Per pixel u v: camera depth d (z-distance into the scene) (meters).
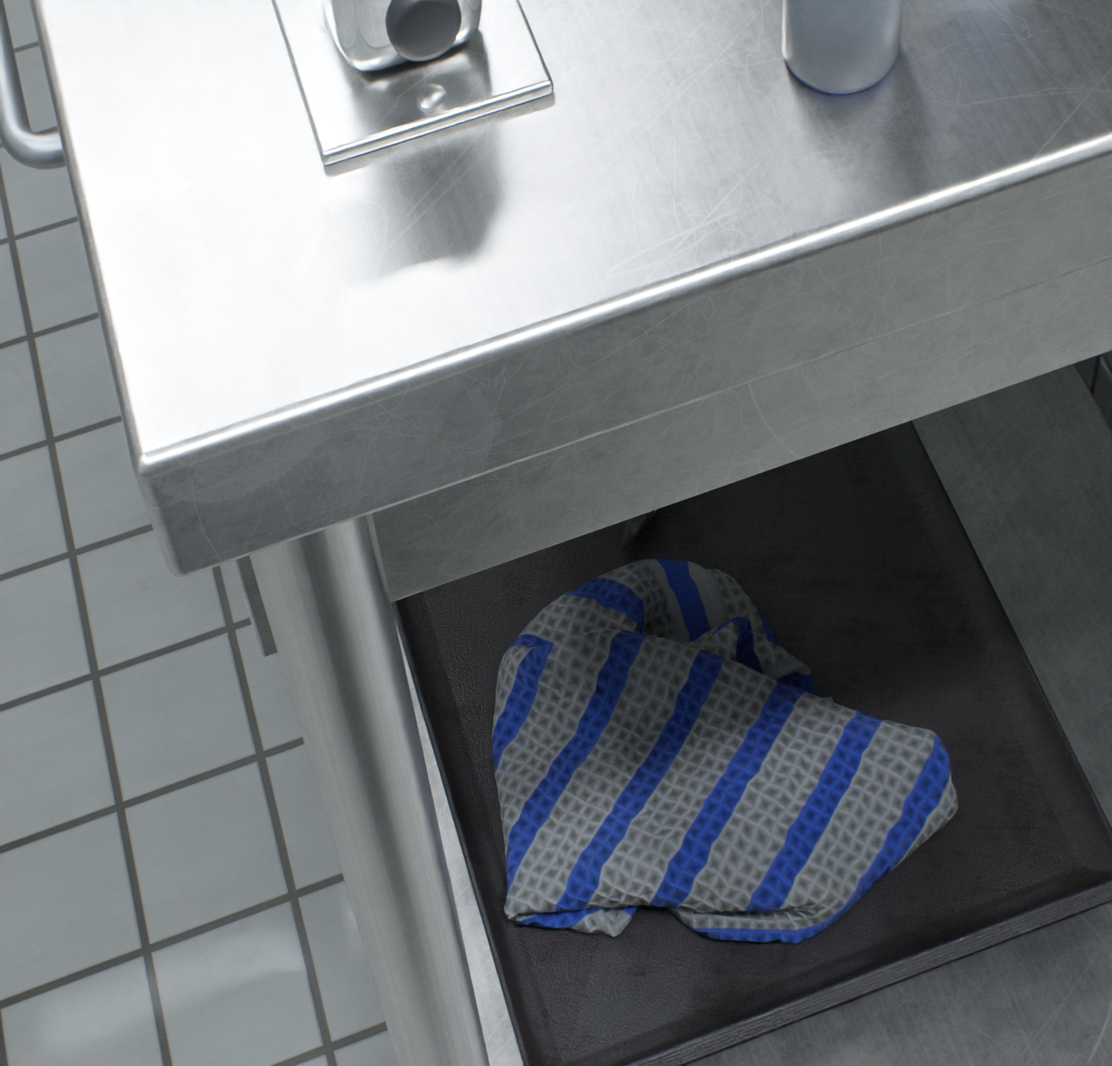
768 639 1.149
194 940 1.335
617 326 0.466
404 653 1.200
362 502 0.480
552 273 0.469
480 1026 0.766
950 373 0.626
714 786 1.066
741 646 1.140
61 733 1.426
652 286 0.466
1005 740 1.119
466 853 1.090
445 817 1.141
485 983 1.087
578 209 0.479
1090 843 1.079
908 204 0.474
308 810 1.380
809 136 0.487
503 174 0.487
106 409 1.579
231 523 0.470
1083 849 1.080
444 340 0.461
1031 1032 1.052
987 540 1.214
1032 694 1.122
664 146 0.488
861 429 0.631
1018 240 0.492
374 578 0.544
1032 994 1.063
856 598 1.175
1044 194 0.484
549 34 0.512
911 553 1.188
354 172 0.491
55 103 0.513
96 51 0.520
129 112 0.507
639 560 1.171
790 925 1.062
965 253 0.489
